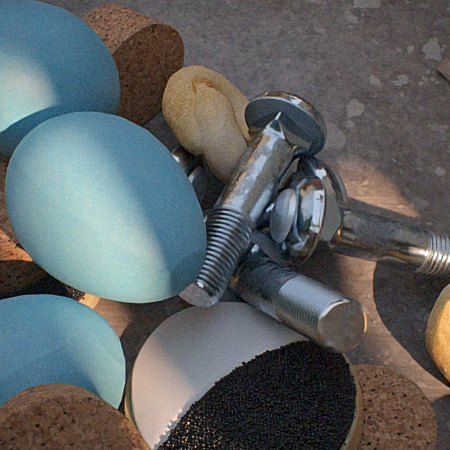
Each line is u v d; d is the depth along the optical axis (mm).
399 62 486
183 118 397
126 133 344
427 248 393
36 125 370
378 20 500
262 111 403
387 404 355
